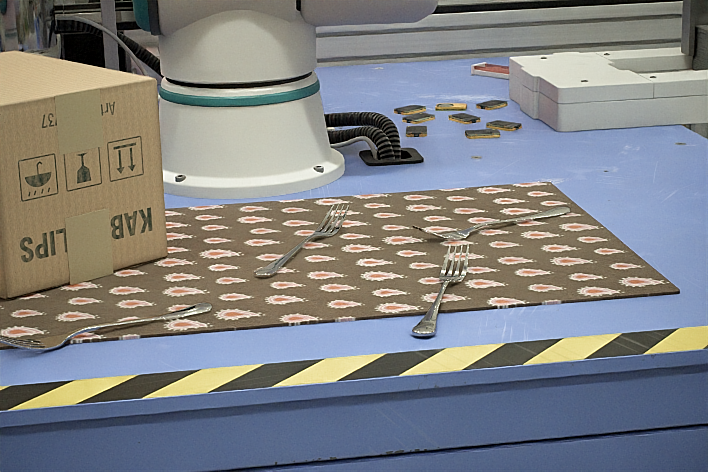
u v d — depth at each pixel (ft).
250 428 3.907
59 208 4.579
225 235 5.147
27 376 3.968
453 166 6.035
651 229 5.110
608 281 4.560
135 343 4.185
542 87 6.752
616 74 6.771
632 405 4.072
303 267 4.775
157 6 5.523
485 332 4.192
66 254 4.628
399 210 5.392
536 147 6.311
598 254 4.823
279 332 4.238
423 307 4.373
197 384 3.878
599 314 4.308
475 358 4.000
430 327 4.173
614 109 6.580
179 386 3.868
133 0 5.549
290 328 4.267
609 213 5.314
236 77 5.618
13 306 4.488
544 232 5.074
